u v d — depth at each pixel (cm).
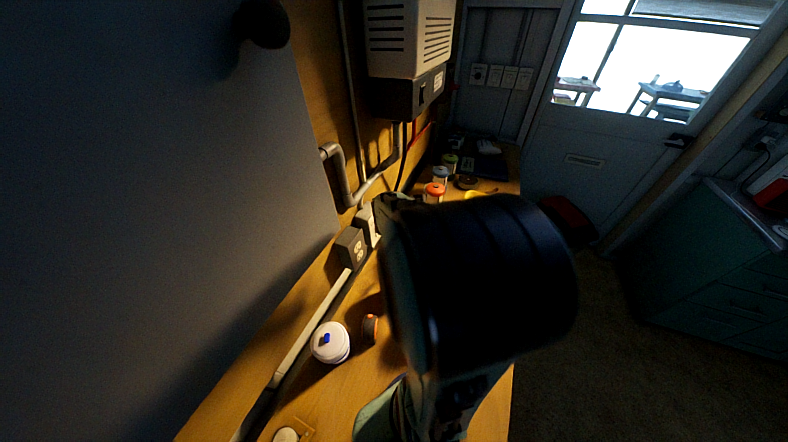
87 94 8.4
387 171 72.7
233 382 33.6
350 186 53.4
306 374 53.1
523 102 135.2
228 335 18.9
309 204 25.2
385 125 62.1
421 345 6.0
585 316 142.6
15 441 7.9
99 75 8.5
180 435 26.4
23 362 8.0
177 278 14.0
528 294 6.1
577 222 142.7
